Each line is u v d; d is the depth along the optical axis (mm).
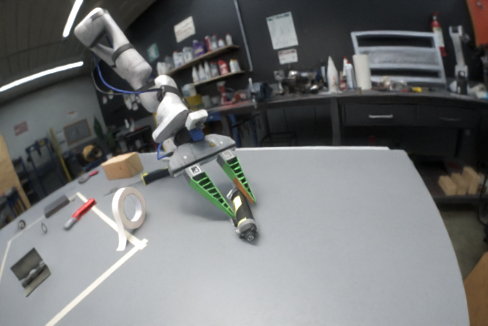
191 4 2068
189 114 327
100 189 694
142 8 2372
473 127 542
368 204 292
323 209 317
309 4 1480
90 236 367
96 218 452
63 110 3766
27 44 1238
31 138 2955
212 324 167
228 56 2252
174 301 201
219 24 2072
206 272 245
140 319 172
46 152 3417
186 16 2204
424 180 1051
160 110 395
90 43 331
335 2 1336
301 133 2272
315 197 357
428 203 231
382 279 161
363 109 948
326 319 145
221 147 392
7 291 139
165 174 643
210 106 2326
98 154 1535
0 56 858
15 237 386
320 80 1479
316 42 1678
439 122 695
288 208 347
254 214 353
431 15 816
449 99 602
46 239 366
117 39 344
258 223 327
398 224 225
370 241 220
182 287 223
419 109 754
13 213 1077
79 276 239
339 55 1627
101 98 4559
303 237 270
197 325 166
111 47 453
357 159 458
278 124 2373
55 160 3687
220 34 2141
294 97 1202
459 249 583
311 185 400
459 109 577
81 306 177
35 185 3110
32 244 340
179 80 2824
